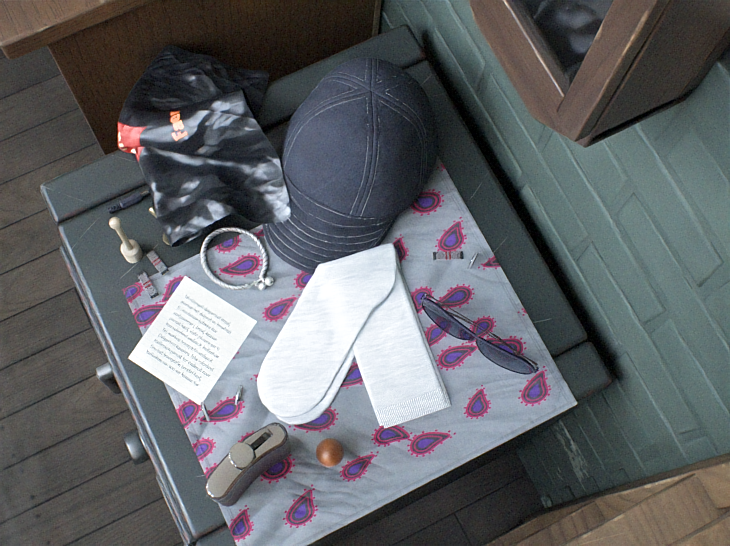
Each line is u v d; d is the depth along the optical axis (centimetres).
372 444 107.8
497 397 109.6
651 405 109.9
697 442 102.7
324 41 138.1
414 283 113.2
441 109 119.8
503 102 111.8
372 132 104.4
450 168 117.6
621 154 90.4
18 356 184.2
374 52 121.9
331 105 105.6
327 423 108.3
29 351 184.6
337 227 111.4
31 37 103.9
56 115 198.7
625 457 125.7
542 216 116.2
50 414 181.2
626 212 95.1
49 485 177.5
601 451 133.8
